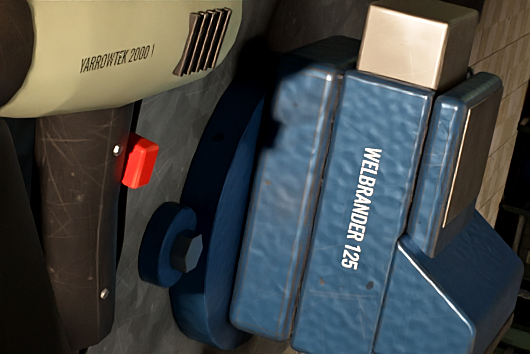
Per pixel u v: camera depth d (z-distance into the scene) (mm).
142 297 692
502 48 6310
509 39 6419
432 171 686
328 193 711
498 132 6821
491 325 723
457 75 729
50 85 426
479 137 722
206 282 710
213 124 709
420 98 680
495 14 5940
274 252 731
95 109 475
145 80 470
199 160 703
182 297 722
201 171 701
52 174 507
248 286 741
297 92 706
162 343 736
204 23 481
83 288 539
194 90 682
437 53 686
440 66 688
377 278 710
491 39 6004
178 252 677
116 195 524
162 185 677
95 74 439
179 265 681
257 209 729
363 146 698
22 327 135
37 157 511
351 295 718
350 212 708
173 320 742
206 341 757
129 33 446
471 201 759
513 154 7427
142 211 663
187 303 724
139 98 484
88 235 523
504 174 7364
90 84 442
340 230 713
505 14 6159
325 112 703
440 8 720
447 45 687
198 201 700
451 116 676
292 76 705
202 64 498
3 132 138
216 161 700
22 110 433
